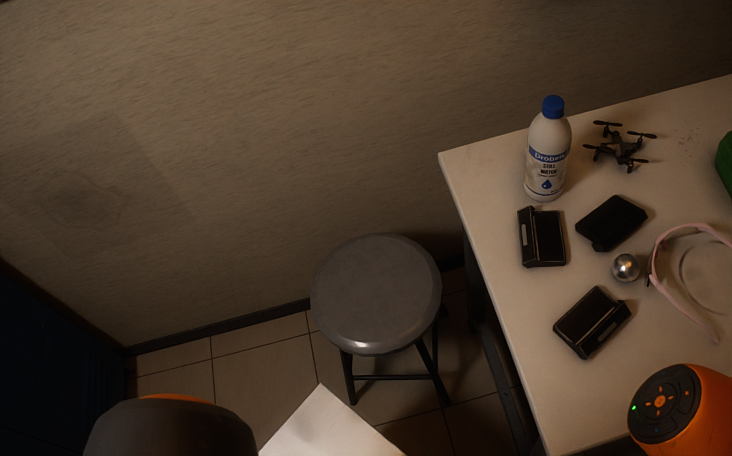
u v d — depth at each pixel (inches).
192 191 45.38
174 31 32.75
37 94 33.73
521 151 36.95
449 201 54.50
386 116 43.14
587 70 43.07
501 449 53.19
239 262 55.55
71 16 29.94
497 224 34.17
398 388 59.02
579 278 31.03
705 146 34.15
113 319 59.63
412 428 56.28
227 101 38.46
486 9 36.36
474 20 36.98
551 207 34.05
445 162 37.71
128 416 10.10
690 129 35.16
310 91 39.42
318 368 62.14
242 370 63.80
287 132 42.30
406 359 60.69
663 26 40.33
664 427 13.86
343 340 44.06
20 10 28.66
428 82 41.04
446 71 40.46
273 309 64.61
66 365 51.14
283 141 43.01
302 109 40.69
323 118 41.91
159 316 61.13
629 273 29.11
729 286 28.65
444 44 38.29
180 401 10.69
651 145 35.09
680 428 13.45
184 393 63.51
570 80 43.70
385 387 59.37
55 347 50.20
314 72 38.07
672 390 14.44
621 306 28.53
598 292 29.81
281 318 66.67
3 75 31.81
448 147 47.74
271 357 64.04
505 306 31.07
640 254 30.99
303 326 65.49
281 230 52.60
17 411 41.96
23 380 43.97
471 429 54.96
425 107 43.17
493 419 55.06
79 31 30.91
